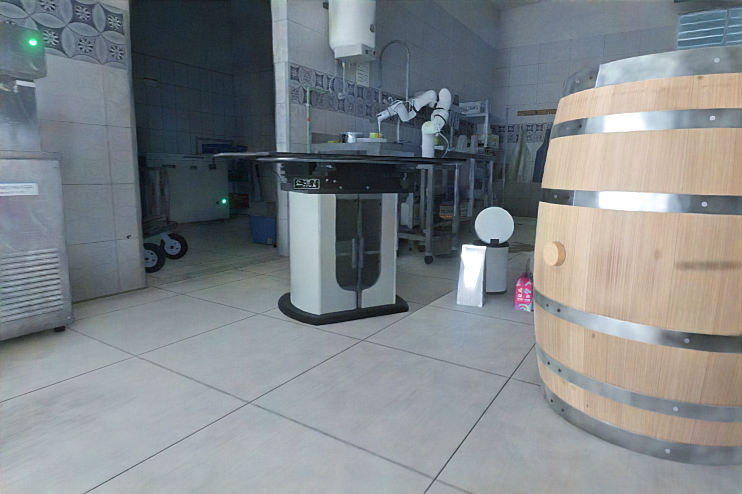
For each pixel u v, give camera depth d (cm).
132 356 162.3
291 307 214.1
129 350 167.6
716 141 92.7
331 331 190.9
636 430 108.6
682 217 95.7
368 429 118.4
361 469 102.4
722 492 96.7
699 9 579.2
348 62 375.4
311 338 182.5
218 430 116.9
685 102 95.0
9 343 172.6
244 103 667.6
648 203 98.8
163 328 191.4
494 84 731.0
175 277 281.7
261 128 655.0
